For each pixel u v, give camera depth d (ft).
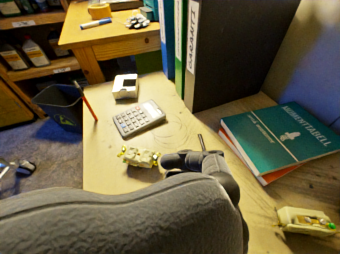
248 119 1.406
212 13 1.024
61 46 1.834
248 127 1.343
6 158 4.249
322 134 1.269
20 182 3.780
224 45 1.229
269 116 1.423
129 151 1.243
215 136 1.461
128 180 1.203
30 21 3.544
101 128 1.573
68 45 1.851
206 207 0.199
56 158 4.200
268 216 1.013
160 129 1.540
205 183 0.223
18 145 4.533
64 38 1.938
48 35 4.352
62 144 4.508
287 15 1.264
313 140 1.233
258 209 1.042
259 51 1.417
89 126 1.597
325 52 1.264
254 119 1.404
